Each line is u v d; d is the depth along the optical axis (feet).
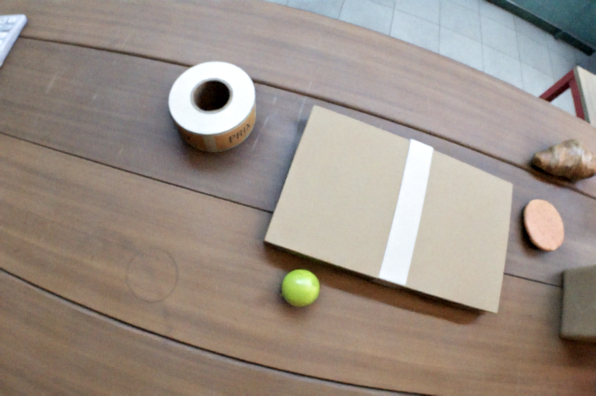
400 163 1.199
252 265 1.117
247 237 1.142
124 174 1.141
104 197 1.106
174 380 0.967
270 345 1.047
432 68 1.493
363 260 1.076
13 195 1.046
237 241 1.133
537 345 1.164
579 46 6.444
